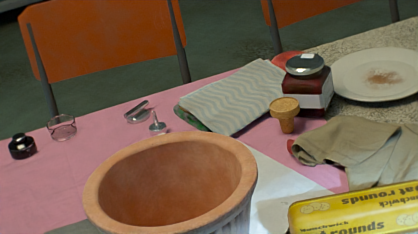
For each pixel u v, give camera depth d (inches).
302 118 56.47
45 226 50.89
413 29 65.11
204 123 56.11
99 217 36.45
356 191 44.55
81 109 125.61
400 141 51.56
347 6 140.65
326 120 55.80
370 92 57.36
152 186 41.63
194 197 42.04
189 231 34.67
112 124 60.44
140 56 79.58
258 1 149.22
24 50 149.23
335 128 52.42
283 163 52.23
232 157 39.40
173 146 41.21
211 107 57.31
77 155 57.55
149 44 79.13
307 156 51.53
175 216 42.44
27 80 138.01
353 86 58.49
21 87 136.10
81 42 78.29
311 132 52.29
